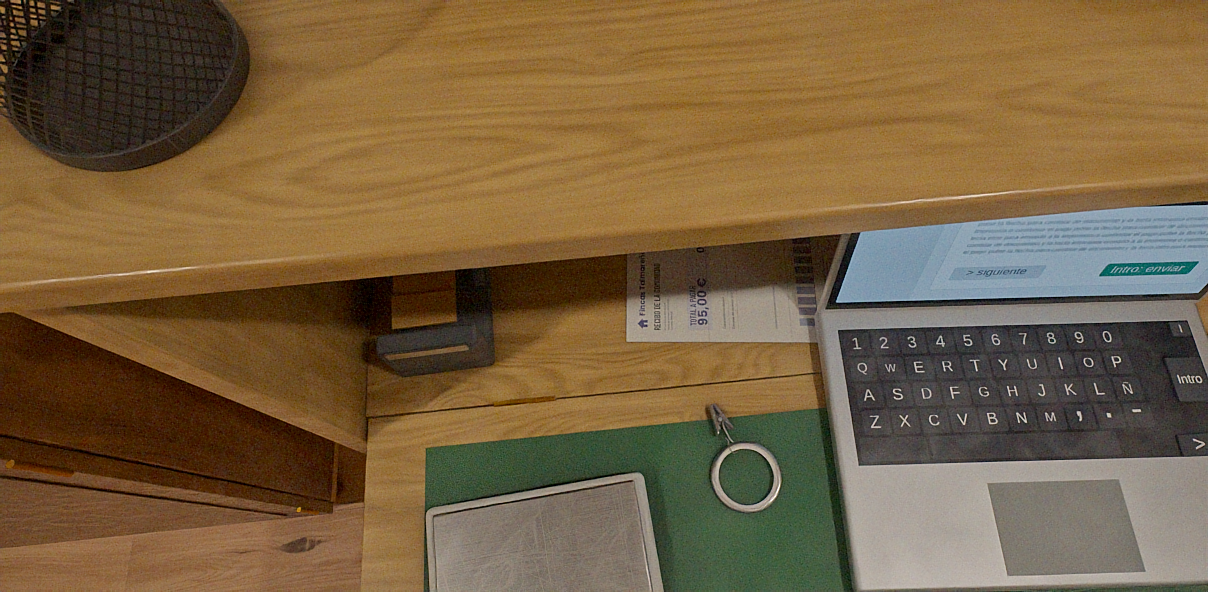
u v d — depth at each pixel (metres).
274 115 0.246
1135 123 0.240
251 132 0.243
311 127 0.244
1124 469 0.509
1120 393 0.530
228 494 0.810
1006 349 0.544
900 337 0.548
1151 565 0.483
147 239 0.228
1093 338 0.547
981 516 0.497
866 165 0.235
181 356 0.323
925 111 0.243
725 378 0.555
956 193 0.230
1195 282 0.534
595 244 0.233
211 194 0.234
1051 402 0.528
